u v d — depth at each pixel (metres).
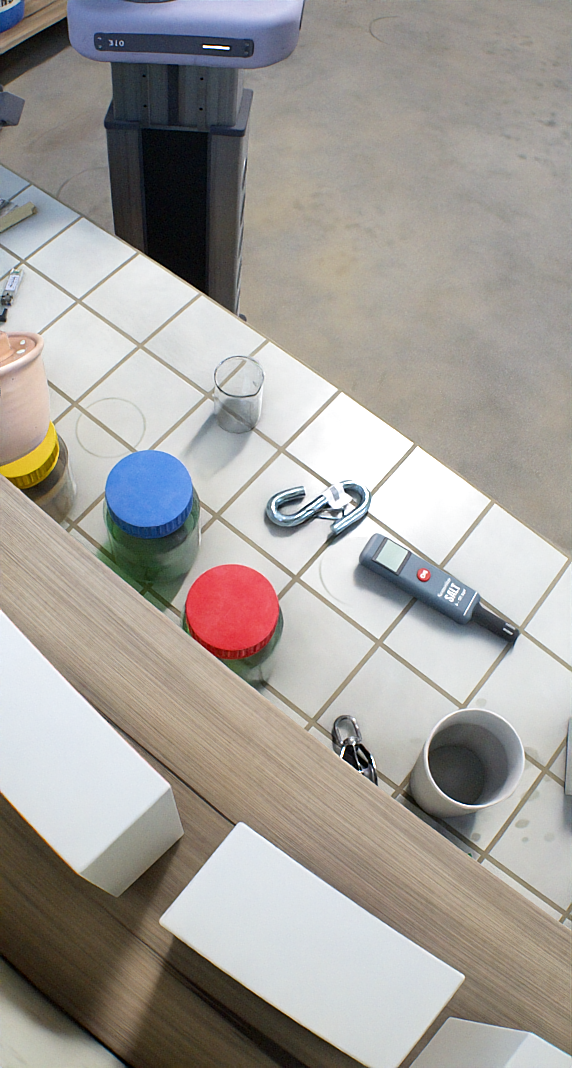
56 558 0.521
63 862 0.449
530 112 2.546
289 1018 0.423
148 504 0.804
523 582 0.927
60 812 0.332
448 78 2.582
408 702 0.865
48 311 1.025
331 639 0.886
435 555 0.932
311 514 0.930
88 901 0.441
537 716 0.867
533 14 2.834
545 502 1.955
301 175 2.322
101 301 1.036
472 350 2.112
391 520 0.945
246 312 2.106
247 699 0.496
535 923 0.453
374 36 2.655
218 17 0.923
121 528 0.816
